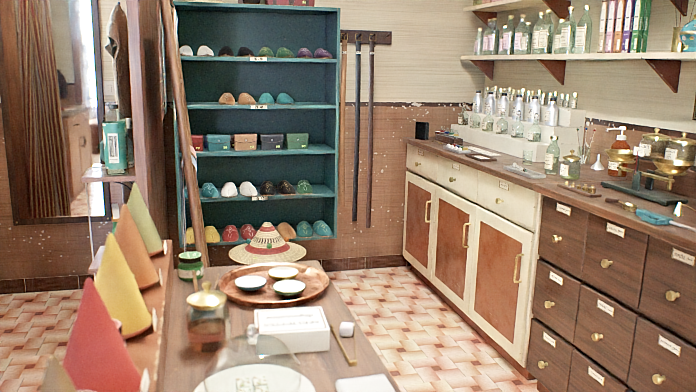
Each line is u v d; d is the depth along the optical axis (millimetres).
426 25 3631
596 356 1972
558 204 2159
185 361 1058
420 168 3493
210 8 3127
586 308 2019
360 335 1178
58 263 3364
